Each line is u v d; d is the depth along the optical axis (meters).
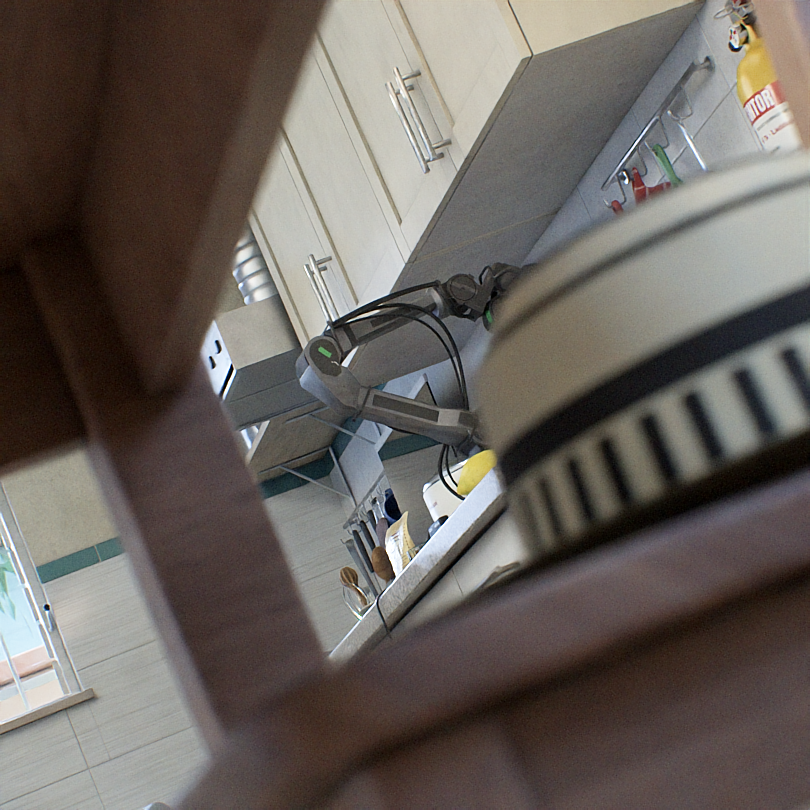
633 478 0.745
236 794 0.600
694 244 0.748
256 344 5.228
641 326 0.748
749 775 0.582
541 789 0.570
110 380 1.045
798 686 0.592
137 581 1.071
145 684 6.390
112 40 0.880
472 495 3.437
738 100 3.639
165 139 0.855
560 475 0.767
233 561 1.033
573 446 0.762
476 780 0.558
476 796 0.557
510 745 0.571
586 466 0.758
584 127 3.992
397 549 4.590
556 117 3.870
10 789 6.239
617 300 0.753
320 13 0.699
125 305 1.022
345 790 0.579
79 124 0.945
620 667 0.583
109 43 0.881
